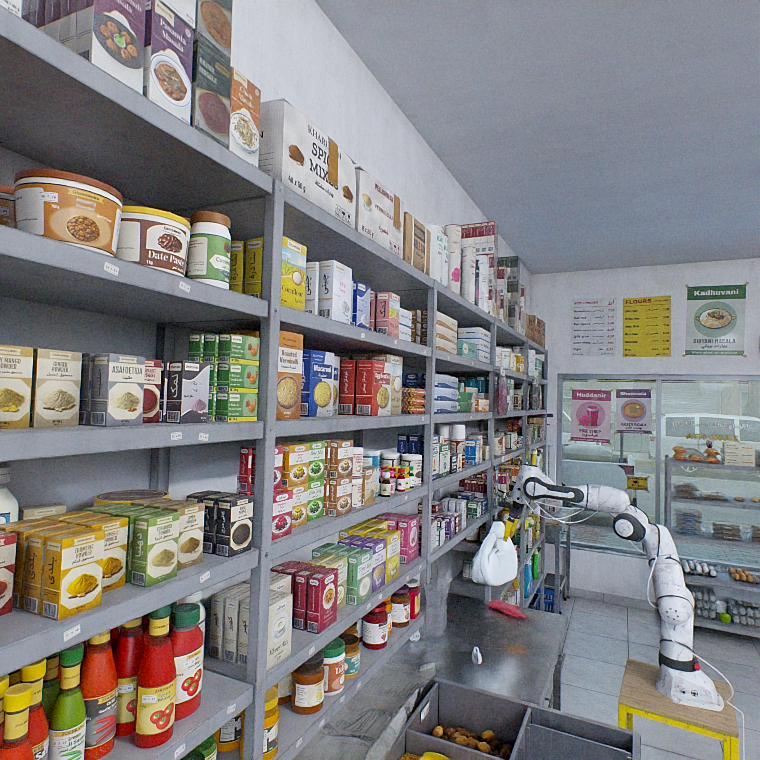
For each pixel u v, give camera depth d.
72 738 0.766
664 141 2.640
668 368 4.873
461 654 2.107
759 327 4.596
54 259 0.674
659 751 2.890
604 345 5.107
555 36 1.910
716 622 4.314
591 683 3.555
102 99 0.744
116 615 0.760
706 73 2.102
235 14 1.429
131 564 0.836
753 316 4.618
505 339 3.430
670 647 2.057
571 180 3.122
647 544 2.126
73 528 0.759
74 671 0.778
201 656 0.958
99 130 0.832
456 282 2.217
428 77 2.168
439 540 2.045
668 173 2.999
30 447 0.650
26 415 0.687
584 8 1.774
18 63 0.670
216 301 0.931
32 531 0.744
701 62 2.036
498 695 1.751
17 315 0.936
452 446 2.323
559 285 5.313
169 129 0.835
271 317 1.066
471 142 2.697
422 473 1.950
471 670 1.985
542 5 1.764
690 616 2.088
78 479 1.041
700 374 4.783
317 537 1.237
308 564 1.368
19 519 0.874
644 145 2.685
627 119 2.446
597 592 5.043
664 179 3.079
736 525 4.348
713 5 1.751
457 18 1.833
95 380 0.761
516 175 3.073
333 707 1.313
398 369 1.722
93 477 1.069
